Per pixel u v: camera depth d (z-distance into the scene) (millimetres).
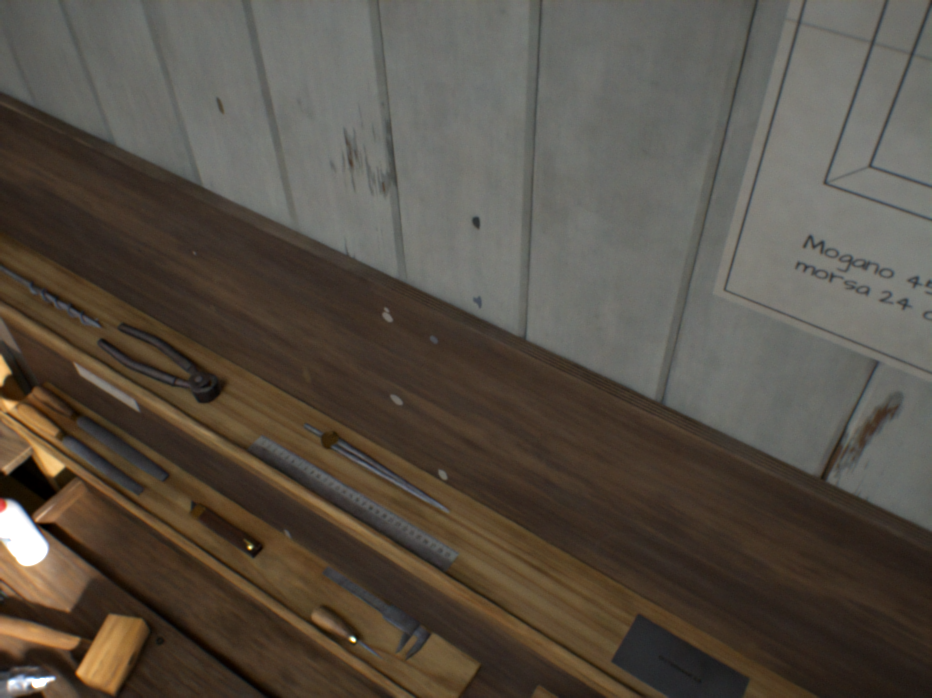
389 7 637
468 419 909
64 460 1600
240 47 764
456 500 1014
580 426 801
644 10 524
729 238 593
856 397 623
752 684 869
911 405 596
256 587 1425
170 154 948
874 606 725
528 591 937
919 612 698
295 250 892
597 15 544
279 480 1024
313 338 991
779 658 858
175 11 784
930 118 468
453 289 810
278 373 1105
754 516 740
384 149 740
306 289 930
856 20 458
